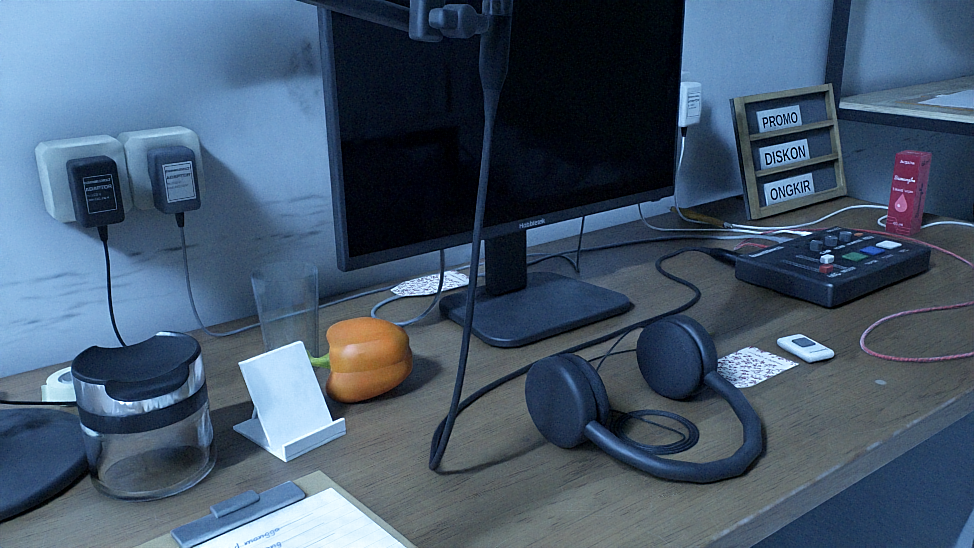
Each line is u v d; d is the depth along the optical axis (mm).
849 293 1049
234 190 1013
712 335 976
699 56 1434
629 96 1058
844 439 755
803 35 1587
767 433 768
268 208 1044
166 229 977
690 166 1492
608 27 1008
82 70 884
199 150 936
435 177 917
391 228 900
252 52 984
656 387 835
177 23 927
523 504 672
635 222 1421
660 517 653
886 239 1186
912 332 973
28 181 880
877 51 1747
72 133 893
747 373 879
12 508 663
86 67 885
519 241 1068
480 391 843
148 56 918
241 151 1006
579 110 1015
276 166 1037
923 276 1148
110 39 892
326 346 967
